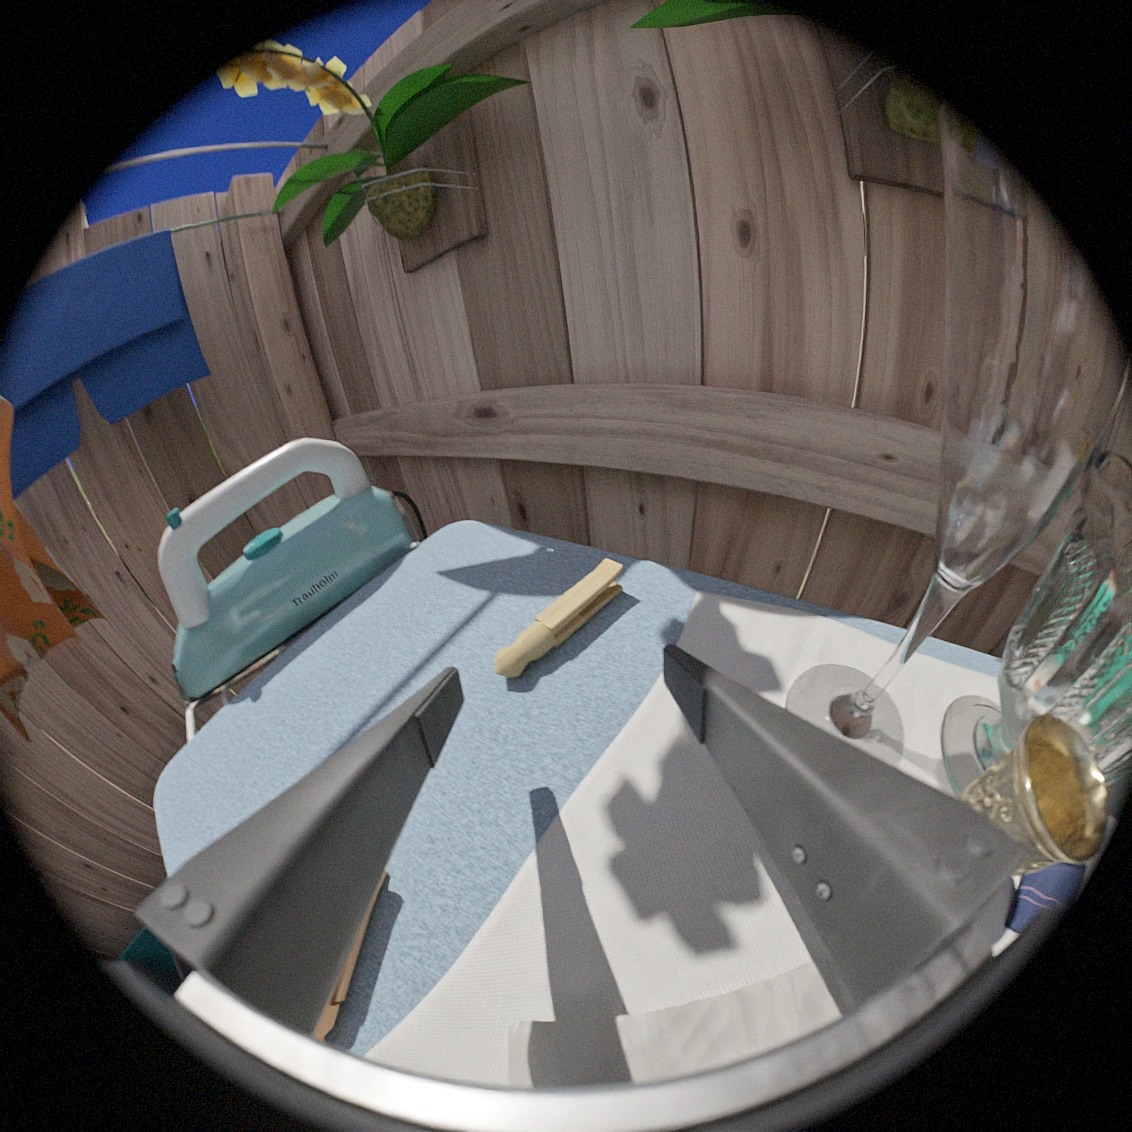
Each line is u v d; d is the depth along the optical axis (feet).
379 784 0.179
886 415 0.616
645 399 0.896
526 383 1.200
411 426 1.523
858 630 0.515
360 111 0.366
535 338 1.060
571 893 0.292
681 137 0.415
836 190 0.335
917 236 0.288
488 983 0.203
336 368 1.776
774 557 1.074
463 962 0.222
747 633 0.568
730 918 0.235
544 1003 0.183
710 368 0.840
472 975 0.210
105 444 0.797
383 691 0.565
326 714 0.526
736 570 1.195
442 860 0.331
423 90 0.337
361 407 1.872
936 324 0.393
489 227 0.832
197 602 0.566
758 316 0.674
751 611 0.607
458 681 0.367
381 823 0.167
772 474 0.818
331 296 1.390
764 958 0.184
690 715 0.285
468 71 0.359
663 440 0.945
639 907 0.269
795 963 0.166
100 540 0.887
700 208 0.549
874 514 0.692
